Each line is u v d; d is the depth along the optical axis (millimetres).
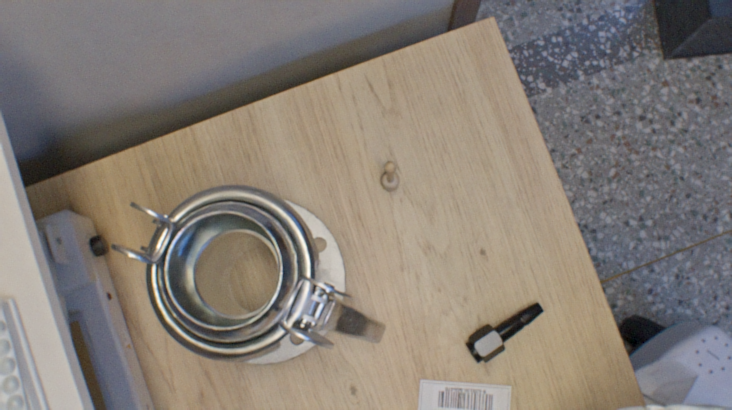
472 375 943
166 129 1138
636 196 1876
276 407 939
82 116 967
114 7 733
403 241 963
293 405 939
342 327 811
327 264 950
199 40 879
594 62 1916
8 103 848
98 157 1146
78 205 968
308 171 973
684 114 1900
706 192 1877
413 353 946
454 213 967
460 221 965
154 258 707
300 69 1101
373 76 987
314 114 981
